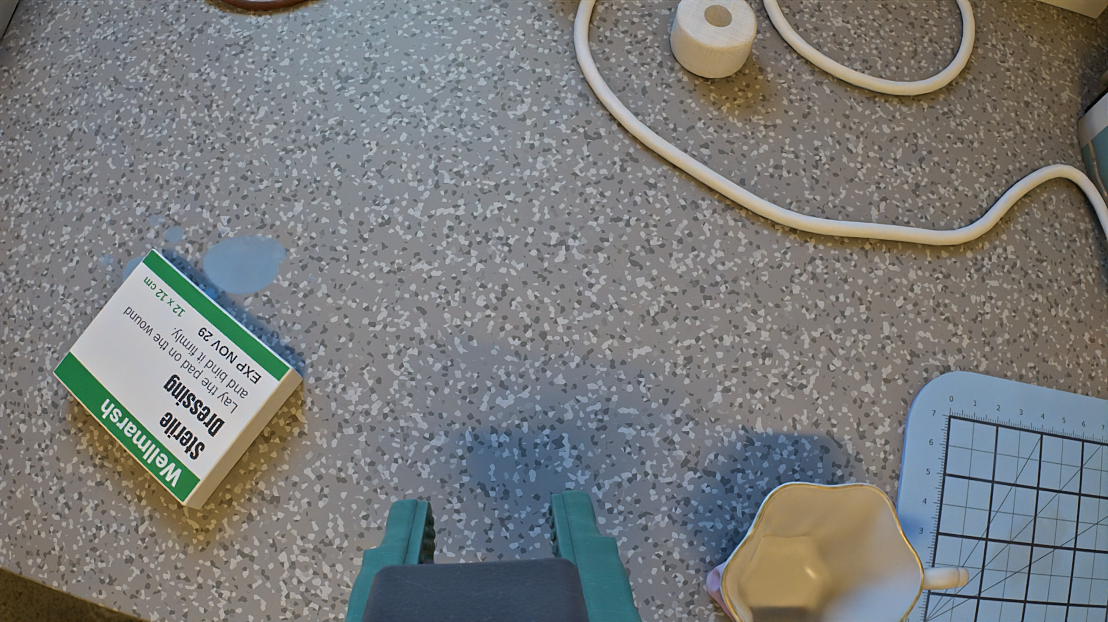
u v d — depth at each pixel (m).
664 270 0.359
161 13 0.404
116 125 0.381
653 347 0.347
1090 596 0.306
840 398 0.341
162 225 0.363
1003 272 0.362
